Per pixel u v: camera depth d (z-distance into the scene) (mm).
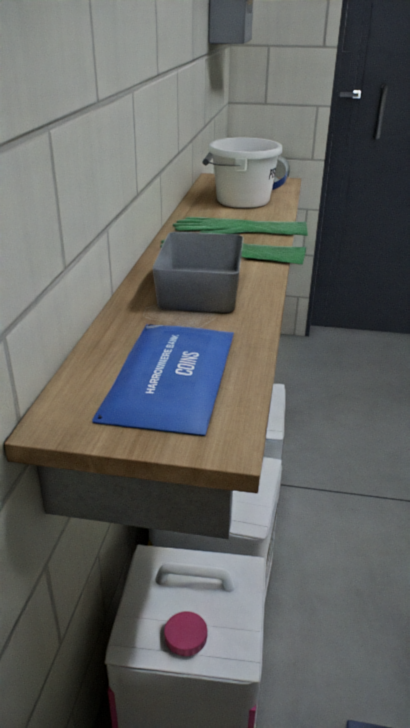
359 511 1877
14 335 752
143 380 837
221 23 1797
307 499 1919
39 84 752
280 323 1034
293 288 2739
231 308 1057
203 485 725
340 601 1594
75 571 1082
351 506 1895
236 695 1055
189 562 1250
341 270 2766
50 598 970
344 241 2694
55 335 882
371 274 2751
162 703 1097
